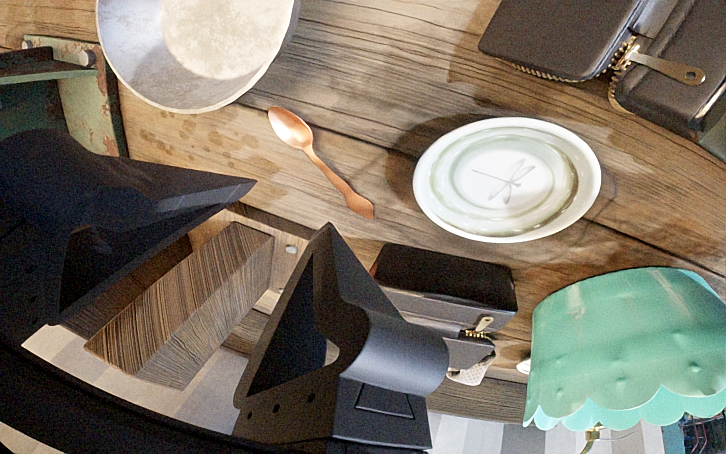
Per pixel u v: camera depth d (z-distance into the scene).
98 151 0.230
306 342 0.071
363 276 0.076
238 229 0.219
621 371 0.118
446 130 0.153
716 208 0.135
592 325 0.161
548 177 0.147
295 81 0.153
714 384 0.078
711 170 0.123
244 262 0.194
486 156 0.149
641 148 0.130
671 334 0.119
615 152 0.135
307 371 0.065
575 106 0.126
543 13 0.083
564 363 0.152
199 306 0.153
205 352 0.189
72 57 0.158
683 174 0.130
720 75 0.052
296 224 0.233
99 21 0.110
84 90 0.180
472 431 0.346
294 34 0.134
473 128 0.126
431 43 0.124
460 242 0.206
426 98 0.144
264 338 0.069
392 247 0.216
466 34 0.117
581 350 0.150
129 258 0.057
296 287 0.081
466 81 0.133
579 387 0.128
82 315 0.155
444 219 0.169
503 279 0.193
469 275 0.193
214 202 0.078
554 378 0.149
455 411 0.333
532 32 0.089
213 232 0.250
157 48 0.145
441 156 0.149
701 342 0.104
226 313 0.201
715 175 0.124
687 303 0.135
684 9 0.052
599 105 0.122
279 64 0.148
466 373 0.268
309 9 0.123
